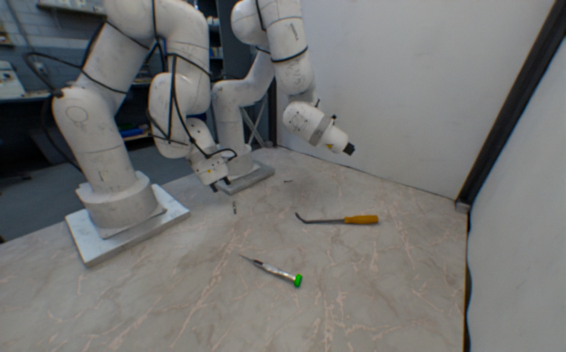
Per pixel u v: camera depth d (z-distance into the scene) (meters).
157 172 2.307
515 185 0.331
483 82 0.485
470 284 0.659
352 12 0.599
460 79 0.507
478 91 0.496
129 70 0.459
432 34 0.507
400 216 0.534
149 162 2.534
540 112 0.357
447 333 0.299
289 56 0.407
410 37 0.536
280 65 0.418
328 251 0.427
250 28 0.434
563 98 0.287
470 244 0.431
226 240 0.448
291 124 0.458
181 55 0.390
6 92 1.958
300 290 0.352
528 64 0.411
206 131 0.487
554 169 0.256
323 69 0.717
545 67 0.412
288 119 0.457
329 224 0.501
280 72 0.422
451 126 0.551
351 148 0.464
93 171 0.396
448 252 0.432
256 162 0.768
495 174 0.472
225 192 0.608
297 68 0.412
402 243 0.451
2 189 1.939
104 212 0.416
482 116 0.507
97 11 2.424
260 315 0.315
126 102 3.068
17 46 2.202
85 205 0.415
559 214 0.209
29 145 2.478
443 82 0.529
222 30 2.280
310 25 0.688
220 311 0.319
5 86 1.960
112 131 0.395
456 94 0.522
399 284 0.365
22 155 2.460
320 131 0.448
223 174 0.499
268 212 0.537
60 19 2.364
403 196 0.618
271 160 0.832
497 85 0.473
